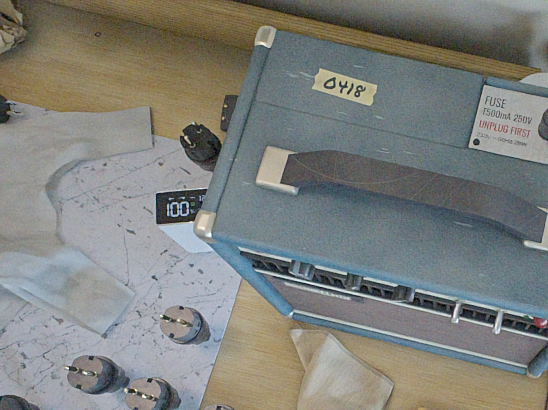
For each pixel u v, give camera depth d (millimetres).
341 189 488
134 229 799
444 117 500
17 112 826
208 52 856
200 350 763
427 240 477
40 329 771
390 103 504
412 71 510
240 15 788
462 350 731
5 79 849
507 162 491
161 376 757
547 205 482
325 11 799
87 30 864
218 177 491
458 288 469
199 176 814
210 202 486
